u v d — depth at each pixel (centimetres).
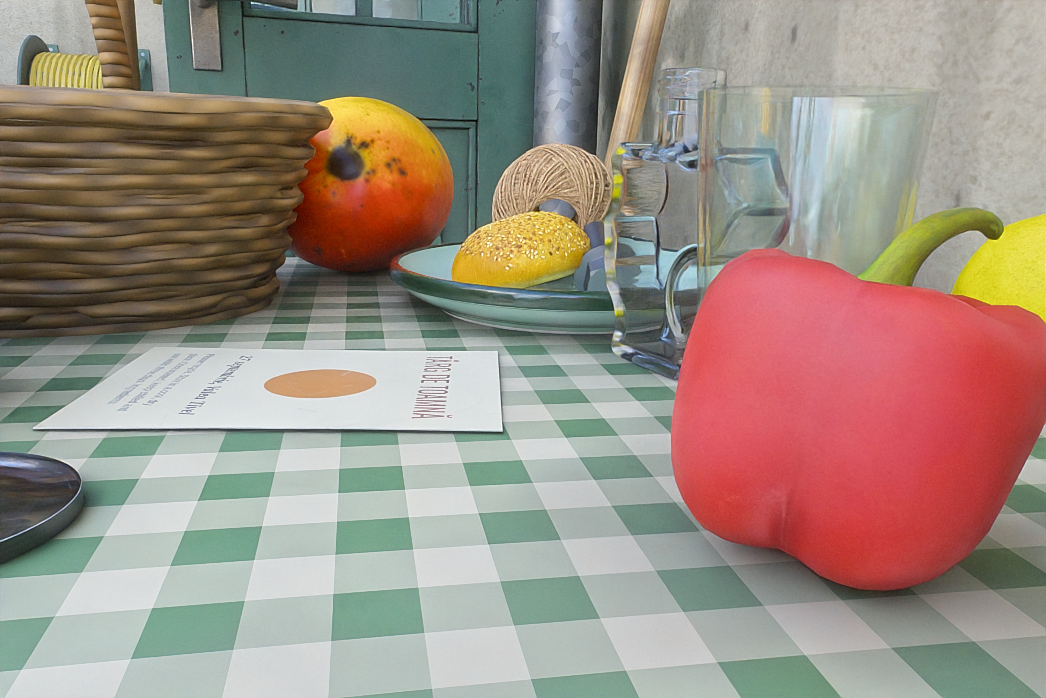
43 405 30.8
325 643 17.1
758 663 16.9
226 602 18.5
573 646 17.2
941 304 17.0
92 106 36.3
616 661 16.8
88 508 22.8
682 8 90.0
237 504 23.2
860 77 58.8
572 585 19.5
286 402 31.1
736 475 18.6
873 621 18.5
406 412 30.4
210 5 132.0
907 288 17.5
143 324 41.8
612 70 114.2
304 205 53.3
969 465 17.0
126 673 16.1
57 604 18.4
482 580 19.6
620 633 17.7
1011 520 23.6
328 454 26.9
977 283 33.5
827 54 62.8
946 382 16.6
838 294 17.5
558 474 25.8
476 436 28.8
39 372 34.7
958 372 16.6
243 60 136.1
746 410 18.1
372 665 16.5
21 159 36.9
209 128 39.3
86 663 16.4
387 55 143.4
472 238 45.8
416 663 16.6
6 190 37.1
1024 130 44.8
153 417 29.3
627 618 18.3
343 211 53.2
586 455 27.3
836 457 17.4
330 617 18.0
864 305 17.2
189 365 35.7
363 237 54.3
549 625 17.9
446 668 16.4
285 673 16.2
